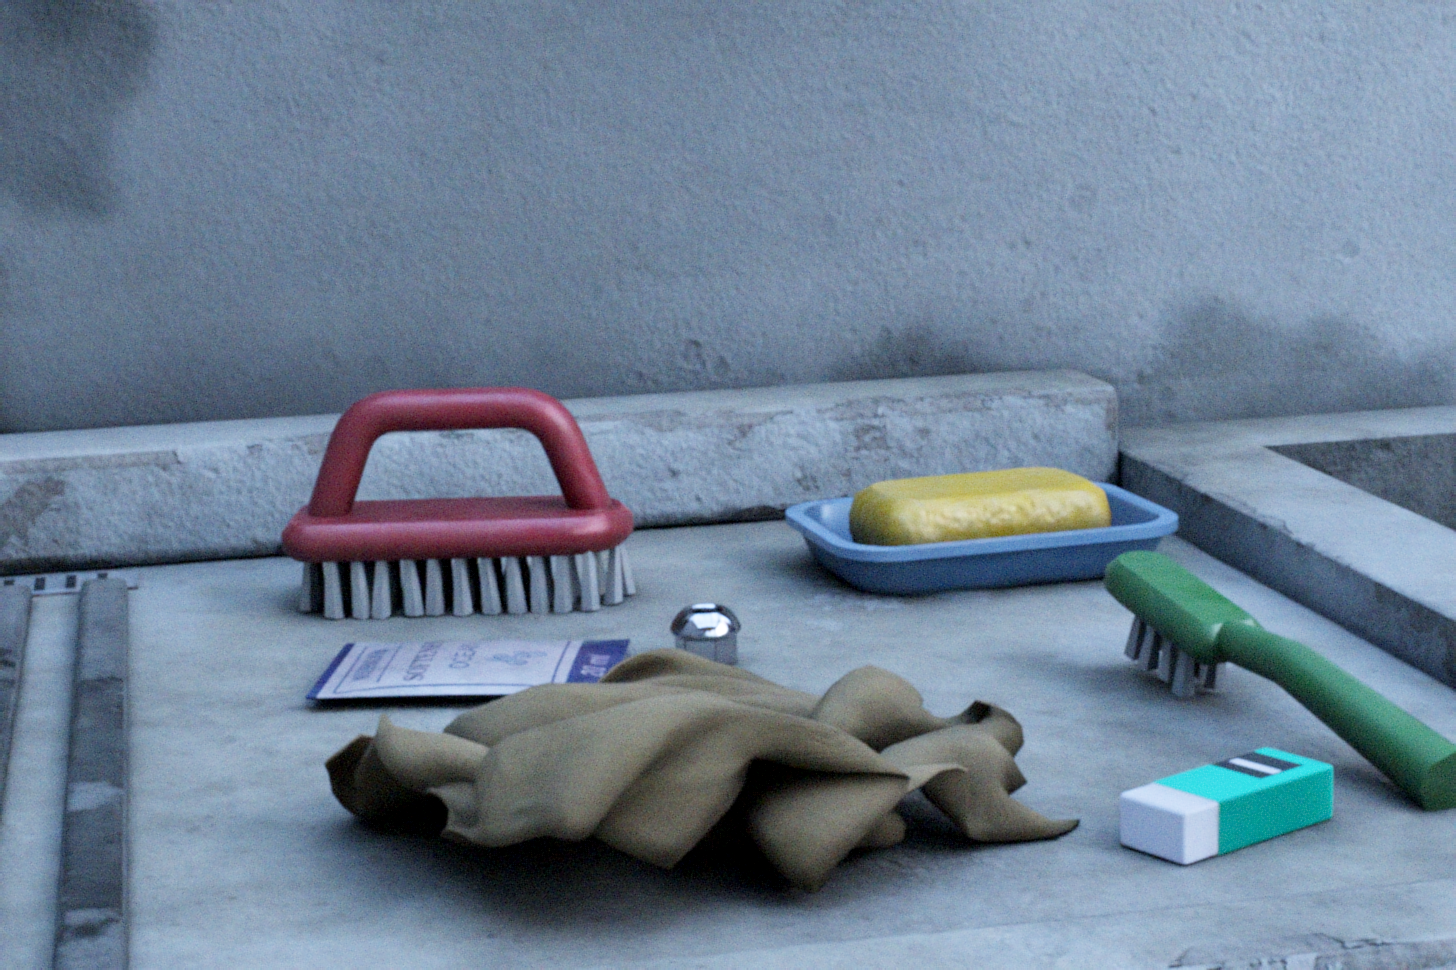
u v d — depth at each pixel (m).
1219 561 1.075
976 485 1.062
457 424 1.023
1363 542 1.009
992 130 1.217
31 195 1.136
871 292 1.219
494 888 0.727
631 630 0.993
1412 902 0.640
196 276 1.156
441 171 1.170
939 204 1.218
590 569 1.018
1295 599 1.025
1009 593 1.032
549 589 1.032
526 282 1.186
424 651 0.936
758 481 1.162
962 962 0.611
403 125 1.163
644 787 0.687
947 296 1.227
